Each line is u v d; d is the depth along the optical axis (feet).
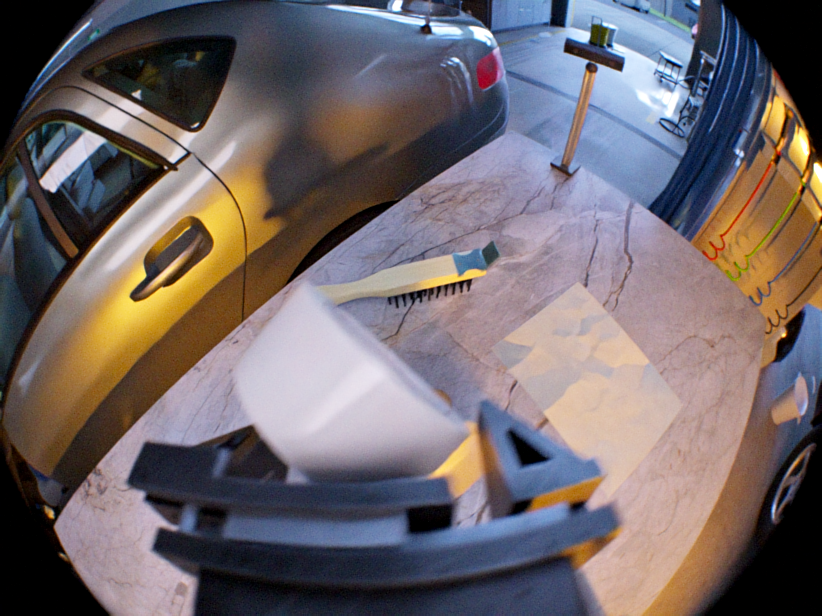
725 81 1.824
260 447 0.301
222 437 0.304
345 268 1.913
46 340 1.186
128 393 1.758
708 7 5.437
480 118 3.229
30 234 2.445
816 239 1.254
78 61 0.805
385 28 2.142
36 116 0.675
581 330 1.618
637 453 1.252
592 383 1.467
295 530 0.183
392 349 1.643
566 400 1.441
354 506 0.195
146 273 1.612
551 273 1.811
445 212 2.091
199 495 0.190
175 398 1.544
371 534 0.183
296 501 0.196
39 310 1.152
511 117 7.367
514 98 7.977
